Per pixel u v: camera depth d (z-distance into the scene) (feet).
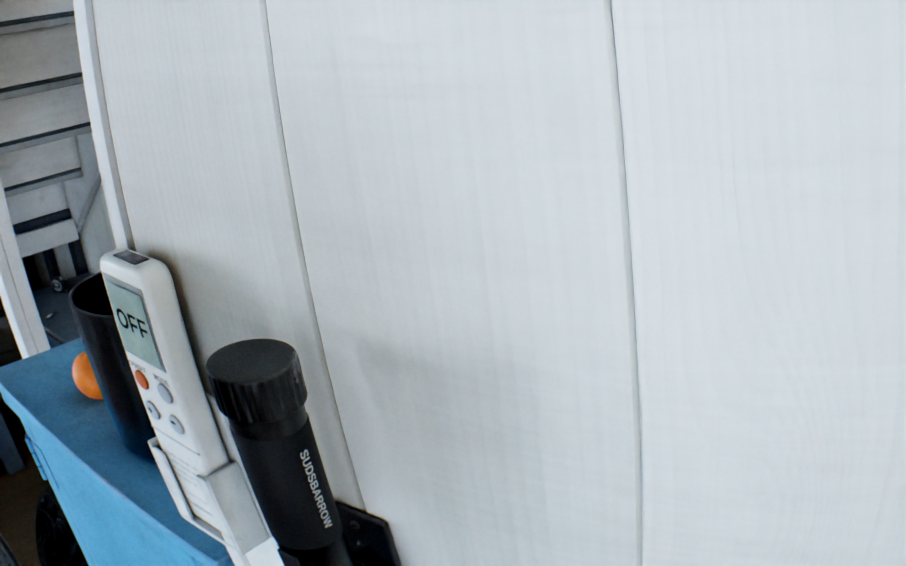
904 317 0.587
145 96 1.125
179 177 1.101
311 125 0.930
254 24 0.963
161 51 1.085
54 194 9.069
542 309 0.786
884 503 0.593
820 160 0.621
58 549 4.398
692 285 0.694
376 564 0.996
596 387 0.762
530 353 0.801
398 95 0.852
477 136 0.803
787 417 0.651
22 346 5.446
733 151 0.662
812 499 0.637
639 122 0.706
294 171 0.957
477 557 0.894
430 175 0.842
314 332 0.983
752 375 0.668
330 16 0.892
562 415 0.789
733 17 0.650
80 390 2.072
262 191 0.996
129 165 1.182
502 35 0.774
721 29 0.657
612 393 0.753
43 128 7.672
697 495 0.708
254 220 1.015
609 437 0.760
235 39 0.987
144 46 1.110
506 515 0.853
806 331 0.637
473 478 0.872
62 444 1.768
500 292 0.812
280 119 0.965
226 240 1.058
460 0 0.795
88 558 2.140
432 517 0.925
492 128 0.792
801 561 0.643
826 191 0.620
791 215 0.639
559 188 0.759
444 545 0.924
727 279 0.675
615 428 0.755
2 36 6.629
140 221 1.190
